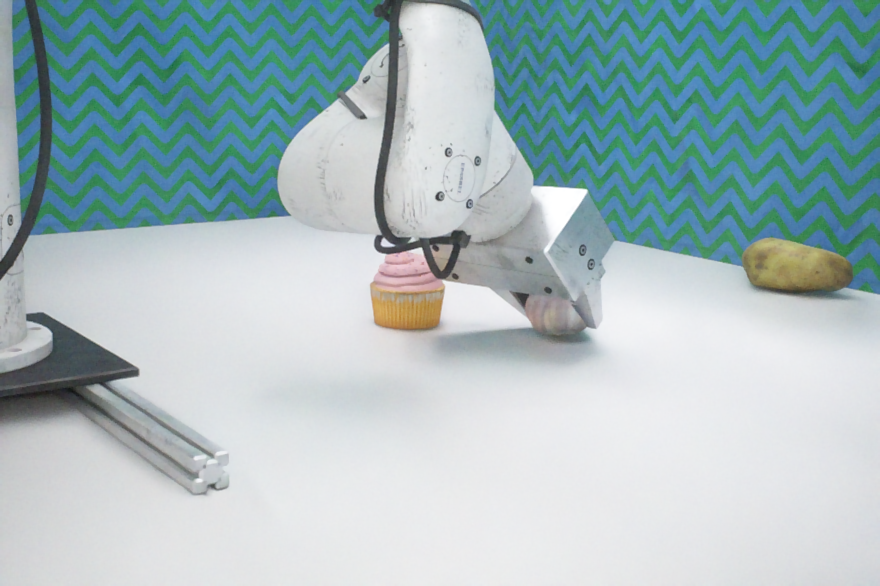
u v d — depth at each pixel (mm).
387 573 516
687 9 1289
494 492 612
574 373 837
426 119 701
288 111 1520
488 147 743
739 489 624
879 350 922
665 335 954
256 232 1411
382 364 849
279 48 1497
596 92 1415
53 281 1106
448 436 697
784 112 1201
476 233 843
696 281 1178
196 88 1441
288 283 1122
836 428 729
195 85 1439
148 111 1410
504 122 1558
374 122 743
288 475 629
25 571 509
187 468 609
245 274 1159
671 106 1322
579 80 1436
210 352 870
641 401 775
